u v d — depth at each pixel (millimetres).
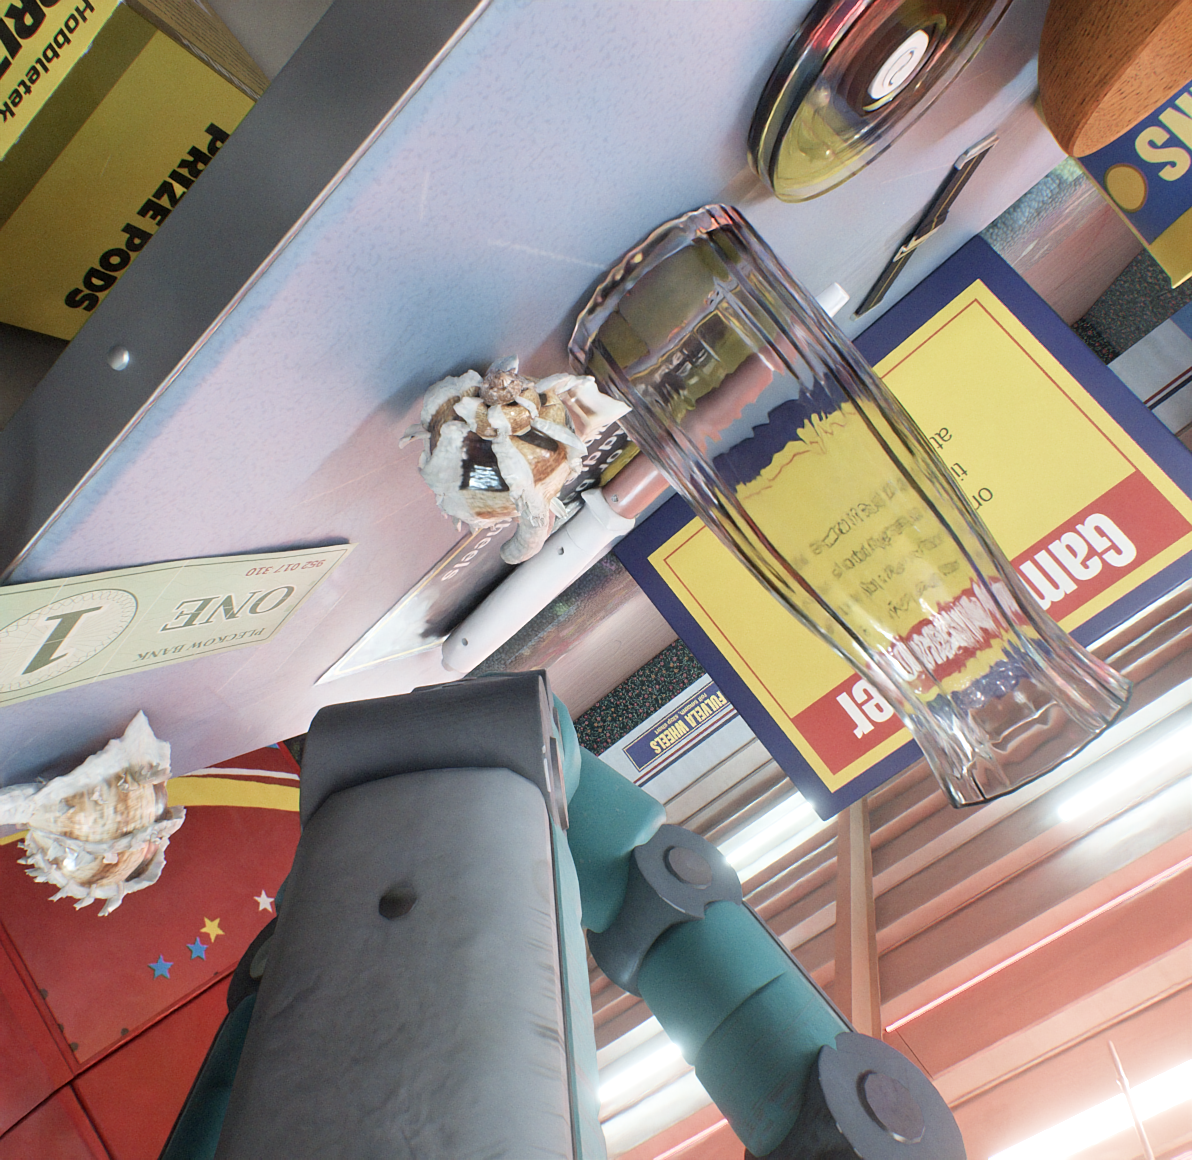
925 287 587
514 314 265
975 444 580
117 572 240
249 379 208
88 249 452
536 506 253
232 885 569
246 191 183
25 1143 427
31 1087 424
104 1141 420
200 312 188
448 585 465
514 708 63
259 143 181
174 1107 453
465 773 57
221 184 185
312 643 402
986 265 574
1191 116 368
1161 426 543
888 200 403
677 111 230
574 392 277
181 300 190
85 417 202
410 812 54
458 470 248
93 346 200
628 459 486
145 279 194
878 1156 86
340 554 329
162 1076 458
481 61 171
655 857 112
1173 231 389
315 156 176
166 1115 447
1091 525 558
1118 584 555
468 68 171
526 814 55
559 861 56
